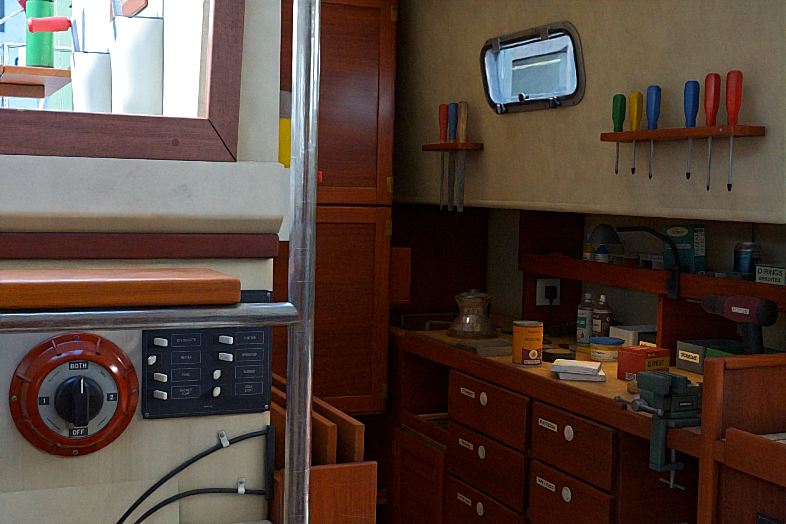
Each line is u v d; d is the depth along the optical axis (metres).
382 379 3.104
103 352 1.366
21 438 1.354
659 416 1.997
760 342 2.198
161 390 1.419
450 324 3.010
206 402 1.446
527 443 2.427
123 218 1.361
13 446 1.351
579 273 2.939
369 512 1.512
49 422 1.335
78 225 1.348
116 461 1.406
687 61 2.066
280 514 1.464
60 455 1.370
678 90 2.107
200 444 1.451
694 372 2.572
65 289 1.122
